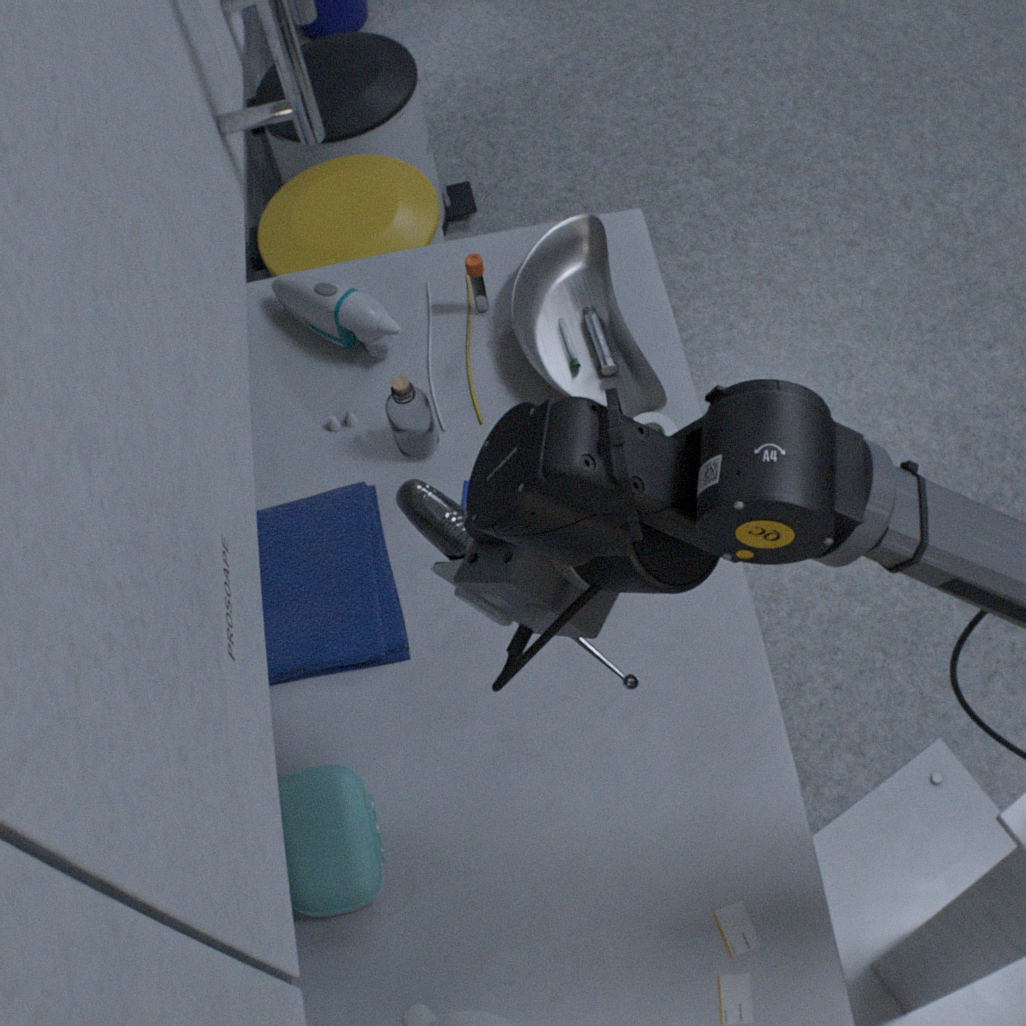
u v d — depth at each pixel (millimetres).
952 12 2675
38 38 280
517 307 1163
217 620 381
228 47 556
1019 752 789
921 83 2557
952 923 1284
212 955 301
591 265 1220
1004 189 2394
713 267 2344
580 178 2481
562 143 2534
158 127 400
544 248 1193
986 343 2216
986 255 2314
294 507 1115
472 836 969
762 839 948
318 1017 908
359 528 1091
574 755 994
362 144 2062
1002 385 2171
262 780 396
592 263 1221
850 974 1711
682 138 2515
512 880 950
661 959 911
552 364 1169
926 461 2110
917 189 2406
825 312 2275
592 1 2760
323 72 2074
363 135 2046
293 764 1009
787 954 903
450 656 1043
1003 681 1911
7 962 188
